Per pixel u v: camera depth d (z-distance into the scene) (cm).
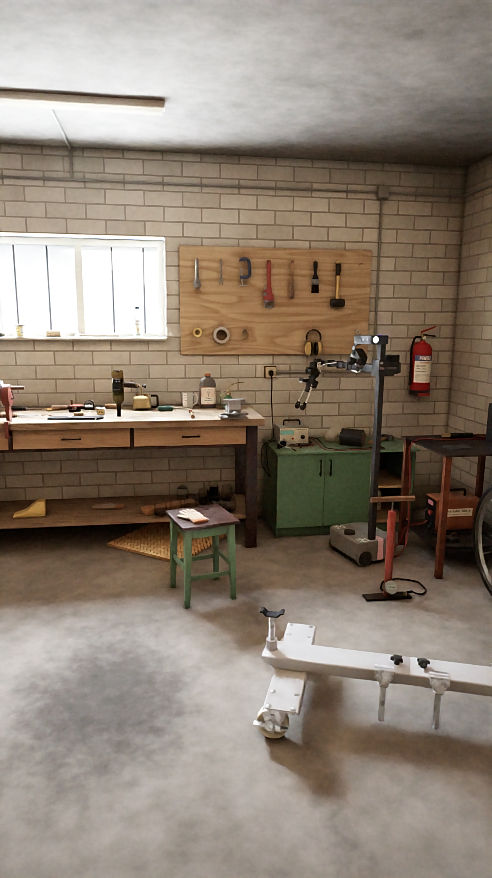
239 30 228.3
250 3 209.0
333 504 405.3
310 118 325.5
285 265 416.2
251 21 221.5
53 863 161.0
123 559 368.3
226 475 442.5
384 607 308.0
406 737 211.1
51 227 389.9
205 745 206.4
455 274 438.2
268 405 436.6
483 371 408.6
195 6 211.3
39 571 349.8
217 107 309.8
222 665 254.8
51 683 241.3
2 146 376.0
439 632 283.3
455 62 254.9
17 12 216.1
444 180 423.0
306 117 323.9
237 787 187.8
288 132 349.5
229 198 403.2
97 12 215.8
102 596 318.3
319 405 442.6
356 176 413.1
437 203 425.5
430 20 219.9
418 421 457.3
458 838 169.7
